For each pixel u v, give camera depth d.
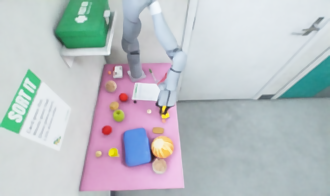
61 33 0.648
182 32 1.155
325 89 1.876
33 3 0.558
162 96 0.853
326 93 1.954
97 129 1.017
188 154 1.654
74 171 0.802
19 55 0.494
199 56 1.365
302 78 1.677
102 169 0.892
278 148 1.687
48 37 0.632
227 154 1.654
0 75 0.432
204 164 1.602
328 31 1.188
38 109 0.567
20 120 0.491
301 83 1.755
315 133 1.775
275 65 1.493
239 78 1.645
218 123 1.837
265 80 1.689
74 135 0.811
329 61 1.467
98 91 1.169
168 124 1.035
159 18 0.645
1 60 0.436
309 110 1.928
